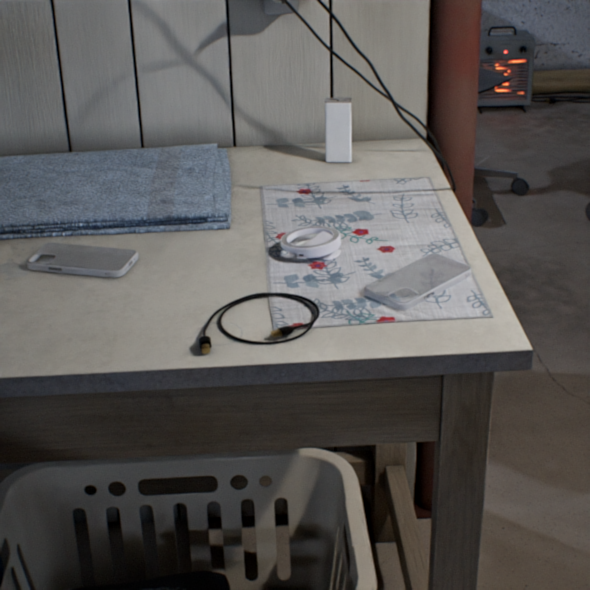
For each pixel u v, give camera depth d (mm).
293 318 1345
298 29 1825
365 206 1655
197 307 1382
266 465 1989
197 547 2052
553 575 2142
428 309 1355
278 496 2016
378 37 1839
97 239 1582
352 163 1826
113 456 1355
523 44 4620
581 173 4080
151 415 1328
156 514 2019
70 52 1824
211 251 1531
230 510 2023
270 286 1425
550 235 3587
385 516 2216
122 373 1249
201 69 1850
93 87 1856
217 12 1804
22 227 1590
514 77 4802
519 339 1283
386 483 2141
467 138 1926
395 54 1854
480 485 1399
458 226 1581
